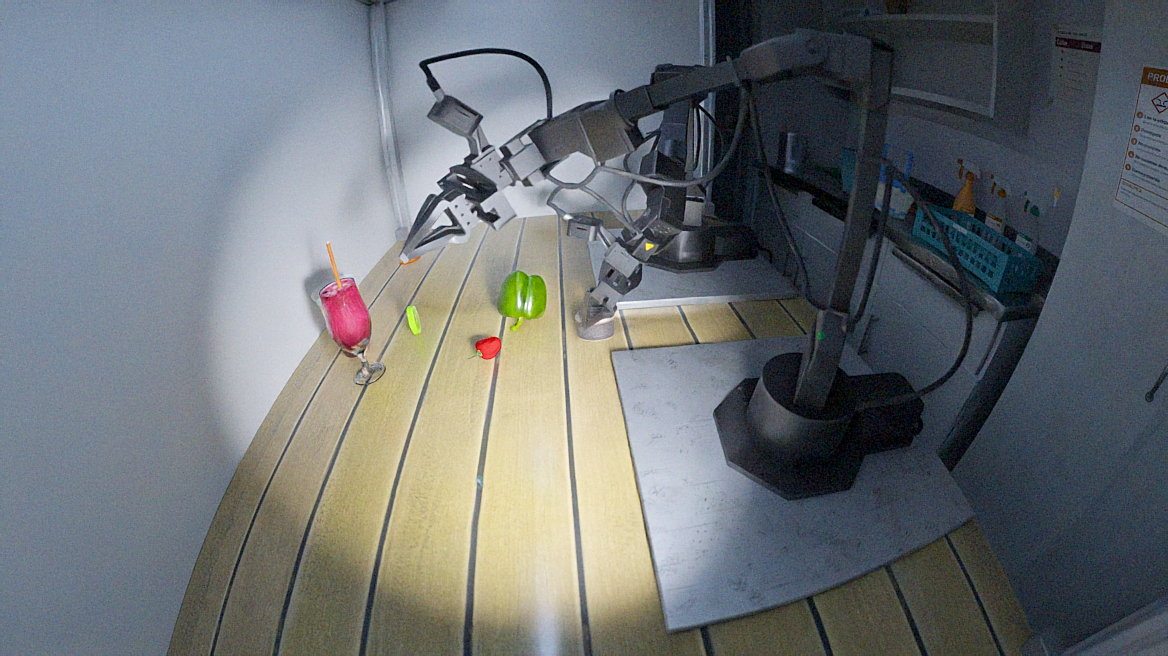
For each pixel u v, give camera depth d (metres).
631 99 0.341
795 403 0.406
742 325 0.715
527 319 0.706
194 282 0.370
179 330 0.339
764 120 1.663
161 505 0.256
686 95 0.318
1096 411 0.345
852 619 0.281
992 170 0.866
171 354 0.321
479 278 0.912
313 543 0.361
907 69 1.102
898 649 0.237
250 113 0.437
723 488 0.419
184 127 0.288
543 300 0.712
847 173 1.207
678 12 0.930
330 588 0.318
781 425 0.412
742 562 0.343
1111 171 0.238
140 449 0.241
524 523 0.410
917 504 0.357
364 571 0.343
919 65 1.023
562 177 1.225
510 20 0.908
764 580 0.323
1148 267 0.200
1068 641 0.252
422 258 1.047
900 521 0.345
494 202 0.353
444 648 0.286
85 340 0.166
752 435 0.467
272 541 0.350
